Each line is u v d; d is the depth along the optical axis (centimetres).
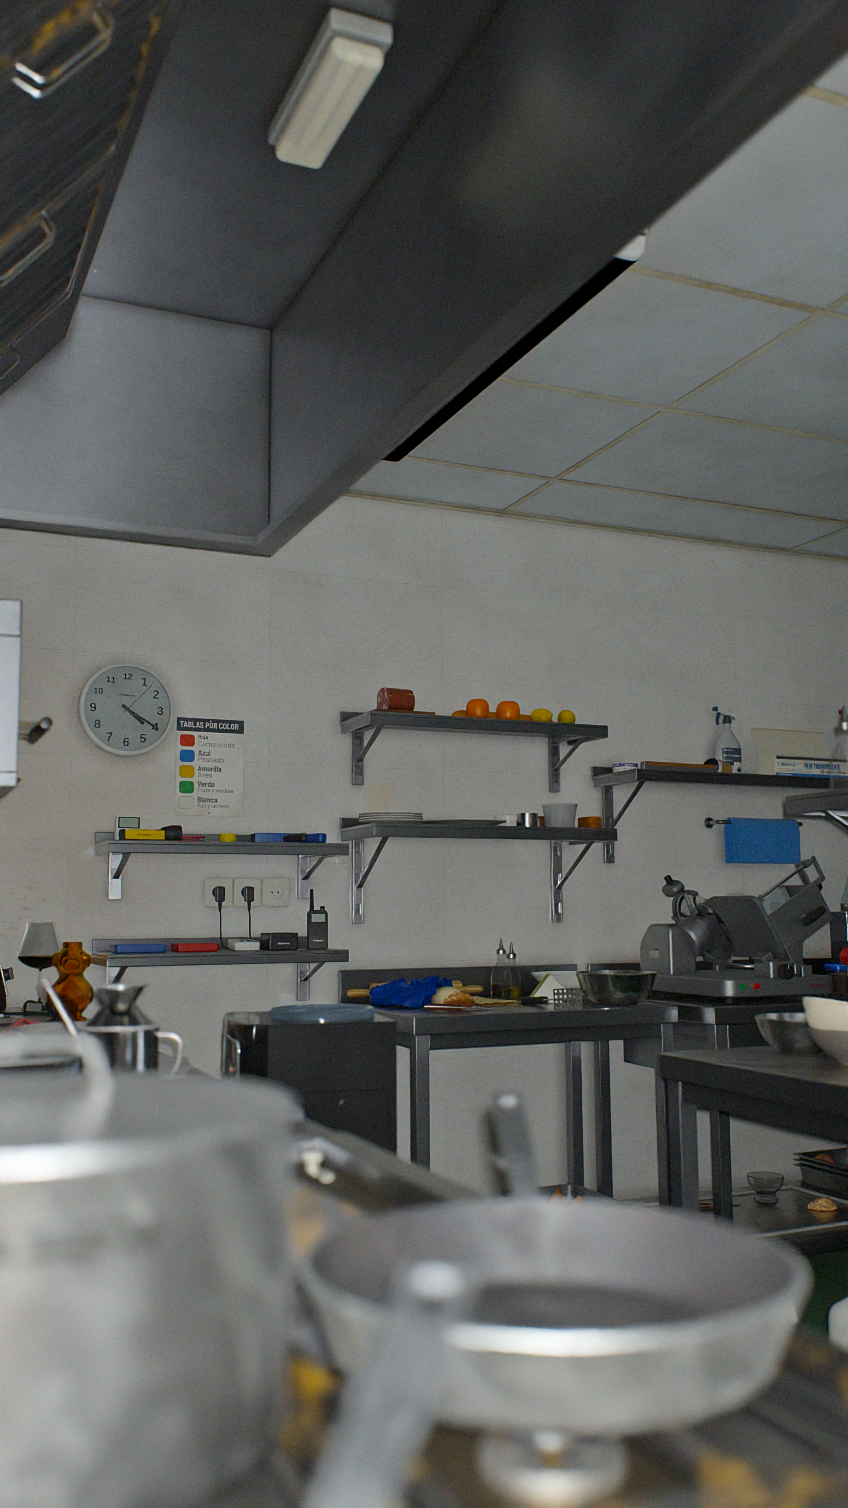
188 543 276.0
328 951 367.6
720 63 135.5
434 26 191.3
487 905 417.7
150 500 274.7
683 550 467.1
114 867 369.3
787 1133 454.6
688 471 398.5
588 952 430.8
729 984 375.1
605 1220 84.9
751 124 129.8
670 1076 247.1
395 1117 229.4
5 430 264.1
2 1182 49.6
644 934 418.0
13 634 201.5
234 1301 55.2
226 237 250.7
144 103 191.9
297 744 398.0
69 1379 49.7
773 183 240.6
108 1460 50.1
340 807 401.2
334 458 245.6
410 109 211.0
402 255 217.6
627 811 443.8
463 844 416.9
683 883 449.6
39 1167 50.0
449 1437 75.2
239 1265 55.6
